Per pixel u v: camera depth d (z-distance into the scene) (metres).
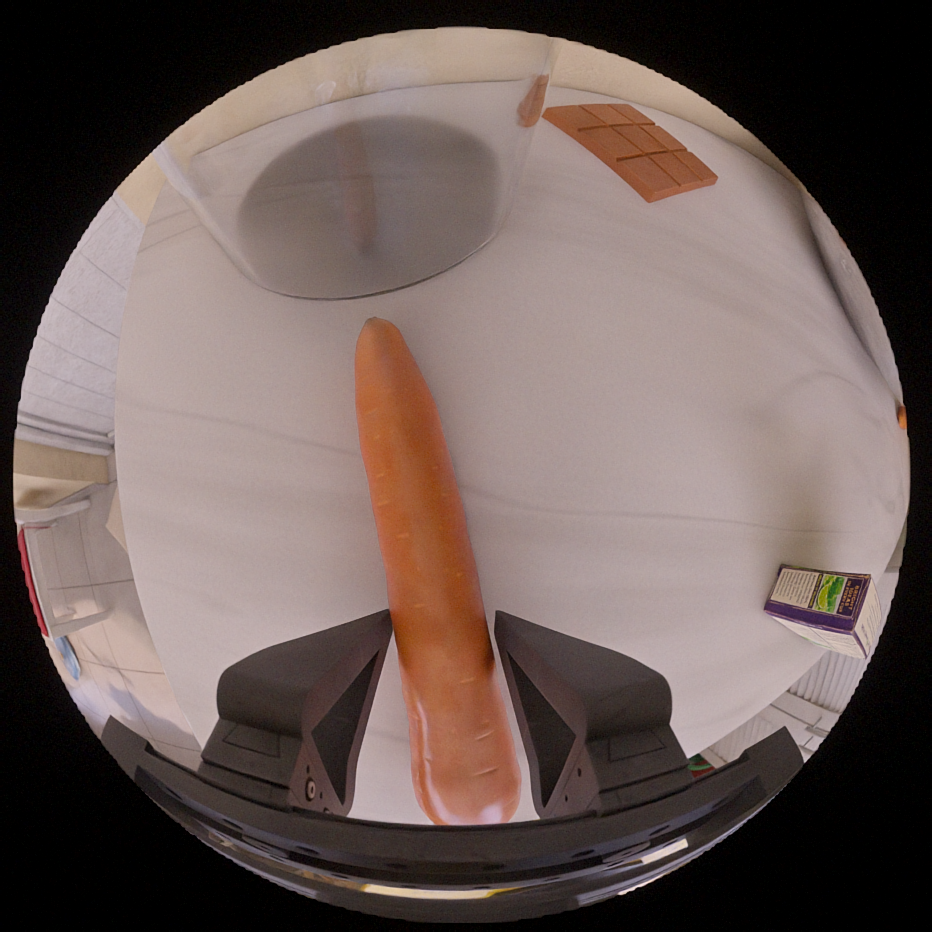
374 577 0.143
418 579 0.114
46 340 0.299
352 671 0.090
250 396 0.143
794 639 0.153
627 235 0.158
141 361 0.140
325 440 0.144
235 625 0.138
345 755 0.081
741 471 0.154
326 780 0.064
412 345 0.148
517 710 0.104
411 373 0.125
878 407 0.172
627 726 0.060
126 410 0.139
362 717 0.096
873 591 0.082
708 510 0.152
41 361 0.331
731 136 0.173
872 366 0.175
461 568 0.118
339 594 0.141
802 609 0.122
